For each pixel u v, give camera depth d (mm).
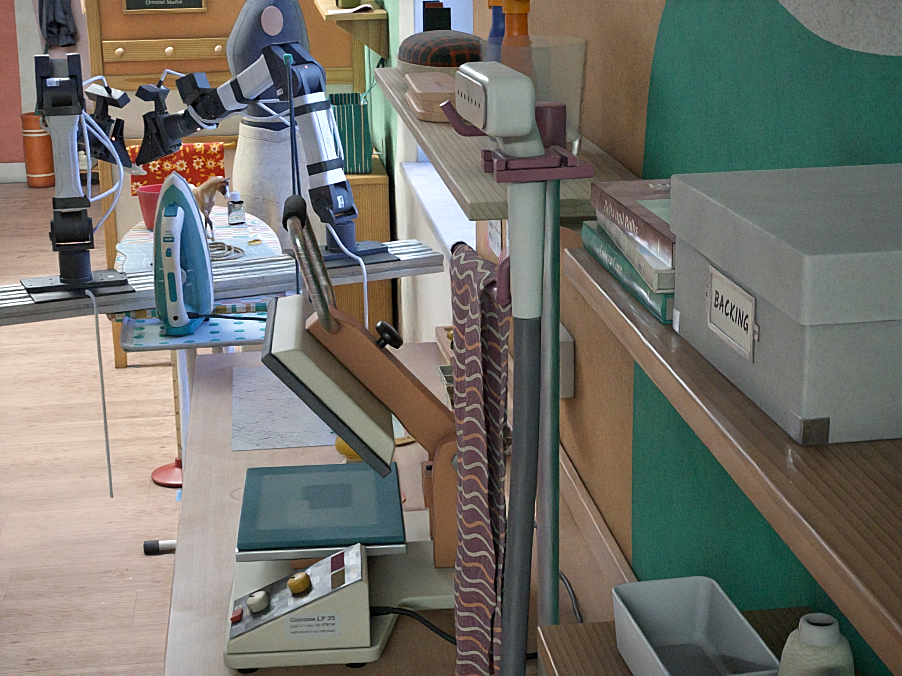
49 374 5661
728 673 1111
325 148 3268
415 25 3972
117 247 3625
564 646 1165
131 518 4361
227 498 2189
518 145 1233
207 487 2231
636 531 1803
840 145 1109
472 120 1222
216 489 2223
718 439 753
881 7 1025
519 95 1176
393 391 1850
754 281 759
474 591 1523
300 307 1894
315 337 1825
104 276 3130
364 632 1688
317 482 1960
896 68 1006
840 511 647
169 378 5589
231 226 3832
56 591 3919
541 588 1449
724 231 798
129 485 4601
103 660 3566
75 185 3066
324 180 3262
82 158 9043
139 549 4157
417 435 1868
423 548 1942
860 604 580
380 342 1849
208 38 5409
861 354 713
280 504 1893
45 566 4064
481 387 1443
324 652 1689
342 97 5021
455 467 1839
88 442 4962
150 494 4530
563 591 1886
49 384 5547
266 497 1916
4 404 5342
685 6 1485
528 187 1245
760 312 763
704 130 1444
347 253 3243
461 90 1255
